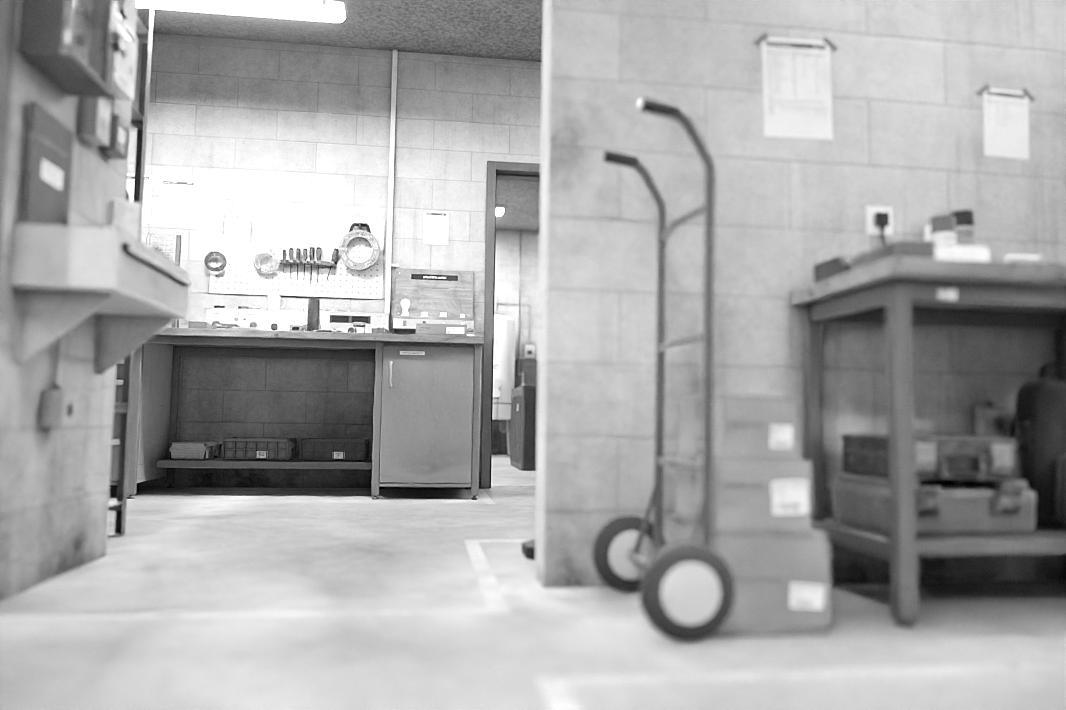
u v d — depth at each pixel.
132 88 2.439
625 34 2.251
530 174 5.325
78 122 2.197
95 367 2.357
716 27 2.290
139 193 2.967
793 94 2.305
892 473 1.794
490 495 4.620
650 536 2.051
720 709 1.230
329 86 5.140
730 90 2.280
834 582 2.209
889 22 2.366
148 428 4.432
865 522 1.981
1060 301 1.861
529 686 1.324
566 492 2.129
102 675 1.342
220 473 4.868
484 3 4.599
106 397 2.449
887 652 1.550
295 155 5.077
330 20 4.032
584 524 2.128
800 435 2.229
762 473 1.727
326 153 5.104
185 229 4.951
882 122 2.337
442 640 1.590
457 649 1.530
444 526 3.267
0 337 1.823
